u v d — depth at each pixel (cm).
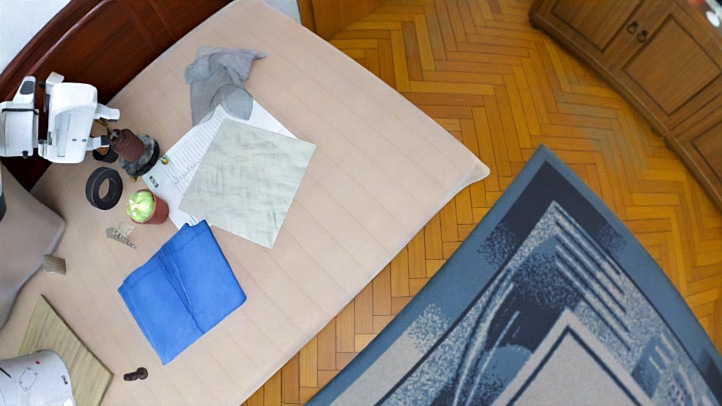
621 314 94.8
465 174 62.6
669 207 105.6
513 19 136.7
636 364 88.3
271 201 60.2
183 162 63.7
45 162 68.0
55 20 47.2
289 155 62.7
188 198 61.2
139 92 70.1
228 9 76.5
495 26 135.2
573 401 87.6
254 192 60.9
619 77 112.6
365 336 100.0
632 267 99.4
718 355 82.2
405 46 132.3
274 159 62.5
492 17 137.1
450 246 107.0
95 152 62.3
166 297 54.8
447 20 136.6
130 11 60.8
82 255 58.9
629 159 113.0
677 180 108.9
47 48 50.1
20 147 34.8
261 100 67.0
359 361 97.2
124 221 60.7
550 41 132.3
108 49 63.7
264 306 54.7
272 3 99.2
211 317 53.0
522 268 102.7
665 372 85.2
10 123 32.2
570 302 98.0
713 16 58.0
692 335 87.7
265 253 57.5
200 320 52.9
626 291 97.0
